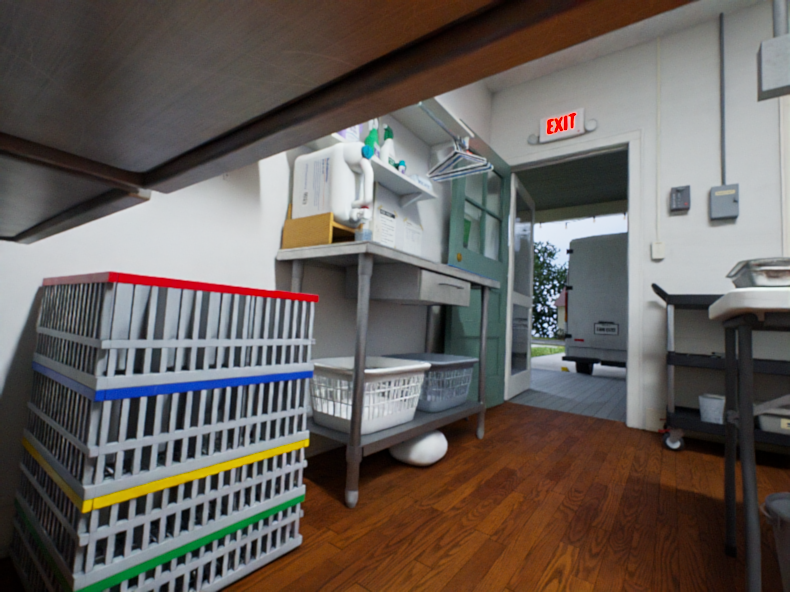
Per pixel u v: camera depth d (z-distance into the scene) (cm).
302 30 12.4
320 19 11.9
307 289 169.9
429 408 181.2
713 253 240.3
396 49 13.1
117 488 68.1
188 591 82.1
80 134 20.9
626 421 263.7
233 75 15.0
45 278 95.2
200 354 84.9
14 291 94.1
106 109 18.1
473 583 91.8
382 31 12.3
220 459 83.7
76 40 13.5
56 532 71.7
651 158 265.3
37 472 83.8
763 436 184.6
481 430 210.5
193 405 84.7
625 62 281.0
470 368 213.1
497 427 236.7
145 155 23.3
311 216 146.6
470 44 12.0
